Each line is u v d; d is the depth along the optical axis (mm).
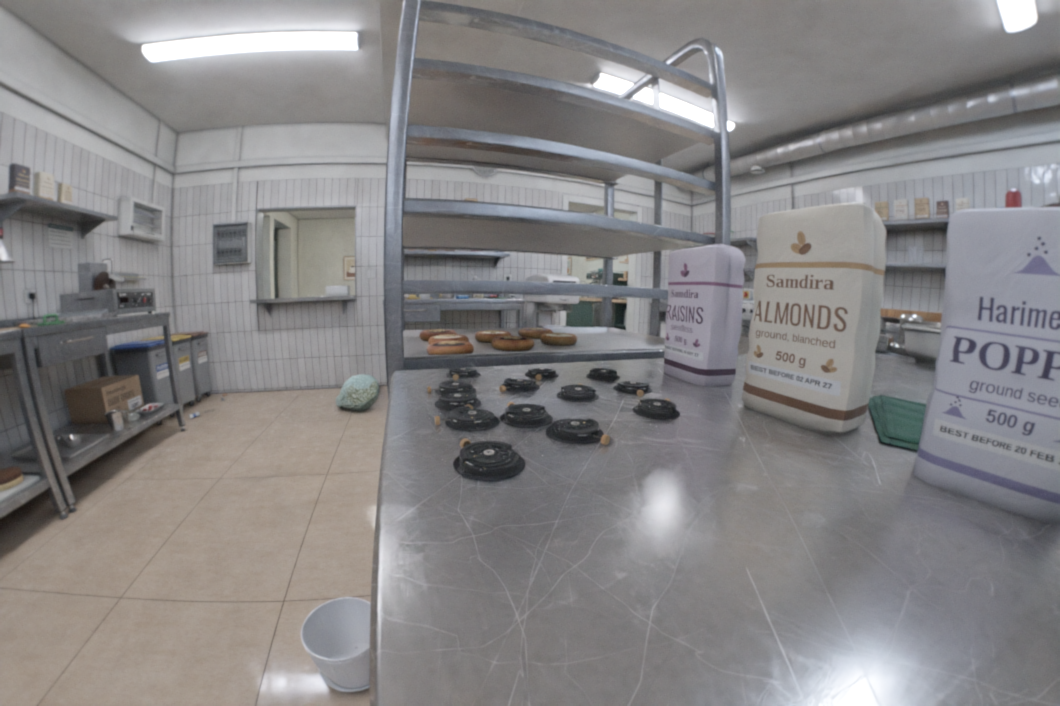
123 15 918
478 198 3512
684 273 352
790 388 227
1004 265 89
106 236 1685
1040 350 78
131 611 642
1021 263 82
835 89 1804
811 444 190
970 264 103
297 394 3113
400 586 92
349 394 2608
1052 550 60
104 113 1397
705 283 323
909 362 544
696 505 136
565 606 88
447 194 3402
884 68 1399
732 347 334
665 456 185
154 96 1688
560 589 94
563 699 60
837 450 178
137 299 1593
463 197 3461
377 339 3464
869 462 158
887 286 2222
